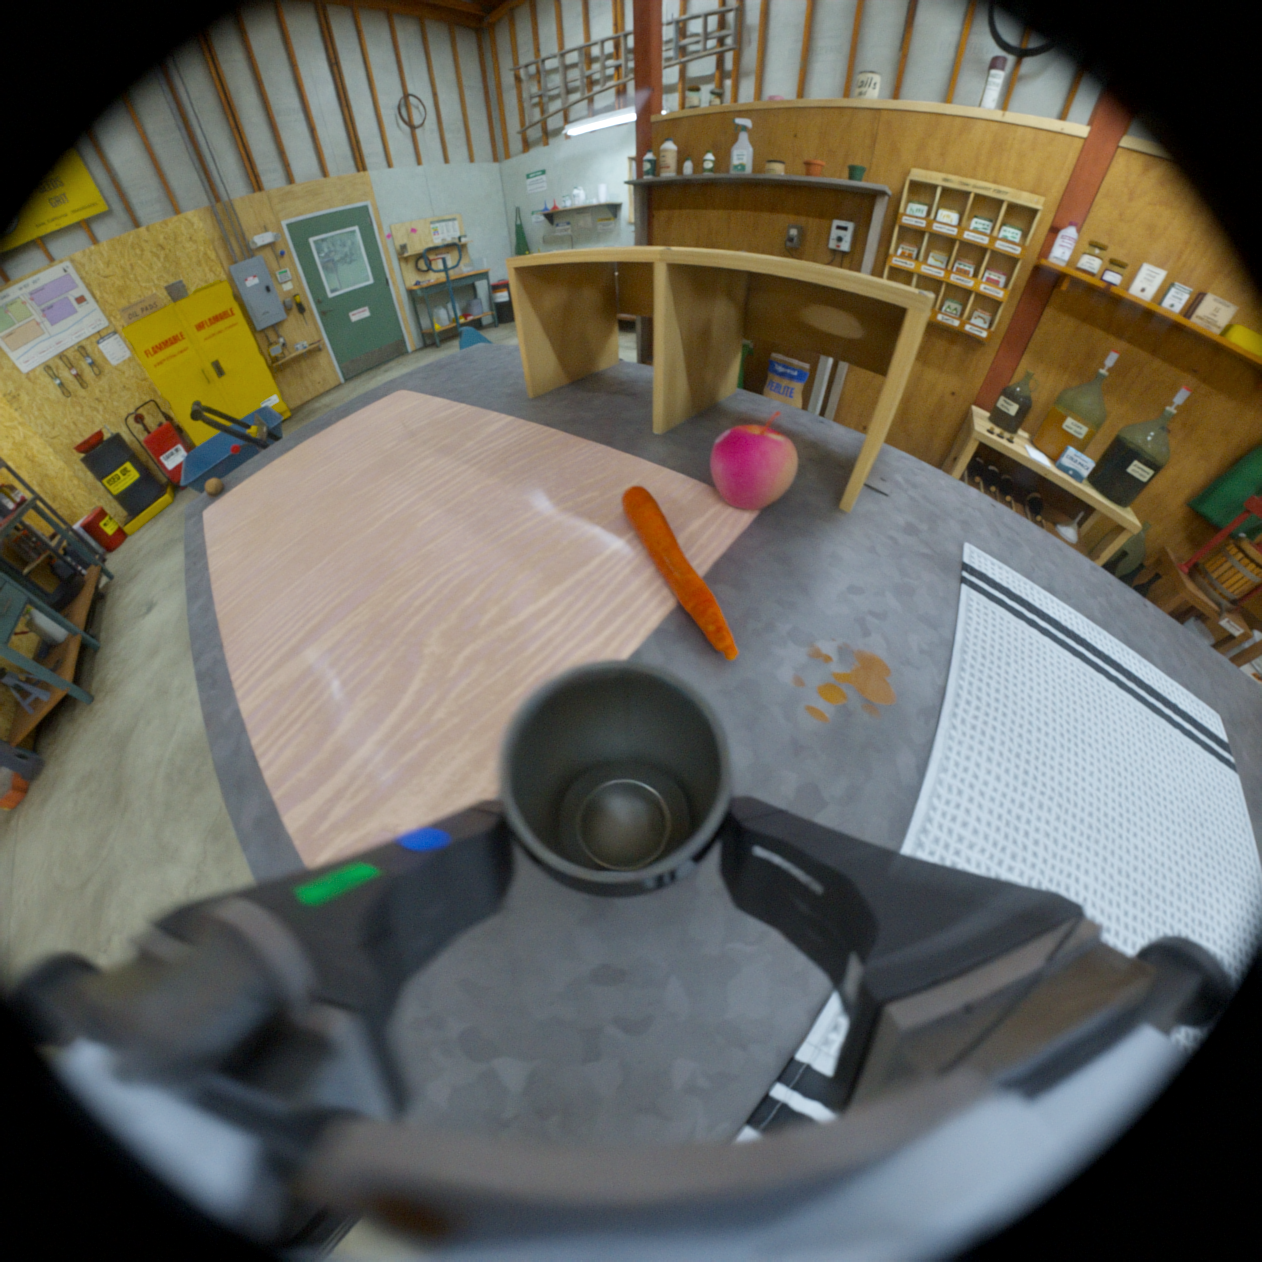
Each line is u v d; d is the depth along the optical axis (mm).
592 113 2365
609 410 467
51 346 1190
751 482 290
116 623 1483
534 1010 127
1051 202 569
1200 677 179
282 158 1764
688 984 133
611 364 586
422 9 1385
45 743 940
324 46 1243
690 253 248
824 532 311
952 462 1506
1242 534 580
